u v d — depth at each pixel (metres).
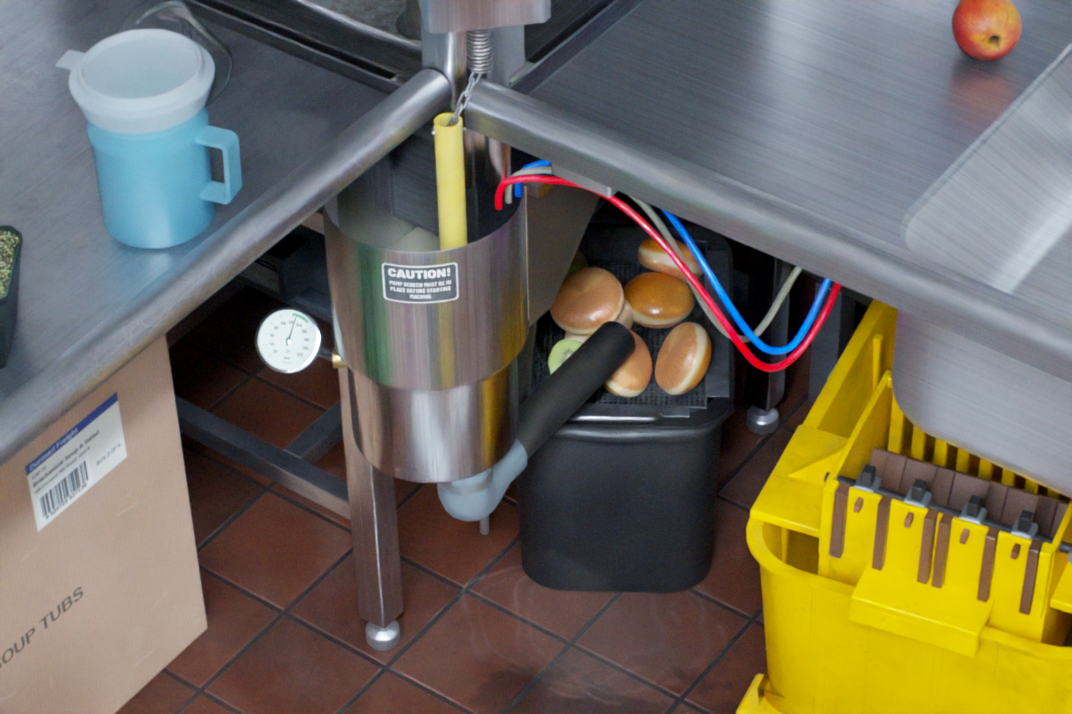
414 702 3.242
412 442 2.803
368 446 2.847
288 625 3.340
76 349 2.307
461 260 2.635
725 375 3.213
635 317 3.312
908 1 2.798
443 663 3.289
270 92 2.695
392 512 3.172
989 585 2.790
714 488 3.281
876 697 2.950
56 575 3.022
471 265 2.645
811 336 2.737
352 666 3.287
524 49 2.743
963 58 2.720
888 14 2.780
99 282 2.479
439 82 2.594
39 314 2.447
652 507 3.263
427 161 2.759
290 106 2.677
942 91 2.678
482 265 2.654
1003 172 2.700
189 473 3.546
